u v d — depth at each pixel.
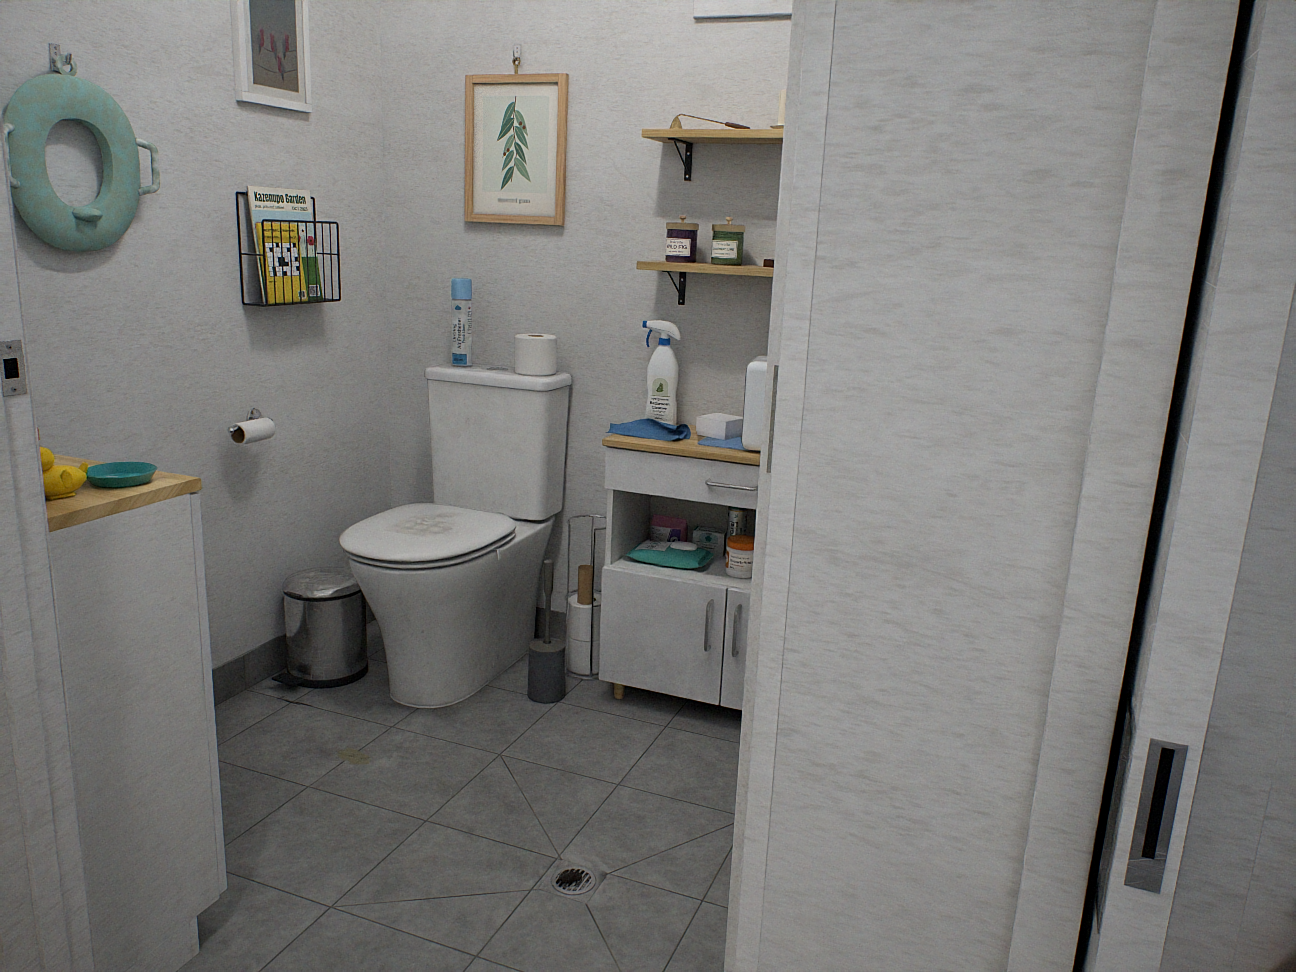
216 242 2.333
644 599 2.506
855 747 0.727
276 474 2.619
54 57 1.905
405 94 2.787
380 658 2.825
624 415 2.750
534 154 2.670
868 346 0.662
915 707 0.704
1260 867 0.641
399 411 3.023
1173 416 0.627
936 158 0.622
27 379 1.122
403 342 2.965
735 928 0.941
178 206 2.220
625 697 2.653
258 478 2.560
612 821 2.096
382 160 2.854
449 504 2.771
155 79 2.122
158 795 1.548
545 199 2.684
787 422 0.693
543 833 2.044
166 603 1.513
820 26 0.629
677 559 2.518
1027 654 0.667
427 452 3.018
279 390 2.589
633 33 2.514
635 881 1.906
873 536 0.688
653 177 2.575
